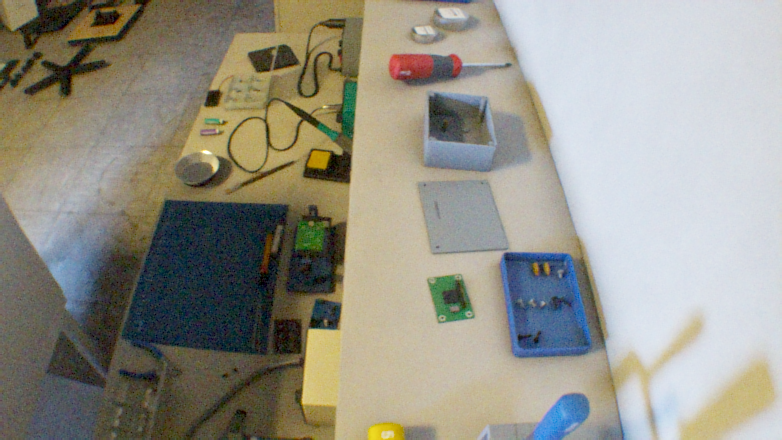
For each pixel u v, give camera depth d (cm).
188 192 112.4
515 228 53.9
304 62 150.8
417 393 41.0
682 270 32.6
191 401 79.5
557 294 48.1
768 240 23.2
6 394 67.0
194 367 84.0
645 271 38.3
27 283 76.3
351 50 138.9
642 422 35.4
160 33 311.4
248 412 79.3
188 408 78.6
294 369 85.5
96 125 243.4
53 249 187.2
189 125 244.3
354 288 47.9
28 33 299.7
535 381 41.9
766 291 23.0
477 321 46.0
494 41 81.6
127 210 204.5
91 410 122.5
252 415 79.0
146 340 86.4
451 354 43.7
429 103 63.7
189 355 85.5
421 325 45.6
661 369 33.9
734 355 25.3
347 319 45.6
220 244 102.7
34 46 308.4
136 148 231.6
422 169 59.3
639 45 39.1
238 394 81.4
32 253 78.0
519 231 53.6
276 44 158.1
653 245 37.2
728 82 26.9
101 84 270.0
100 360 106.6
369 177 58.0
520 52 76.3
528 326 45.5
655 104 37.0
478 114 64.7
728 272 27.0
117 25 308.5
